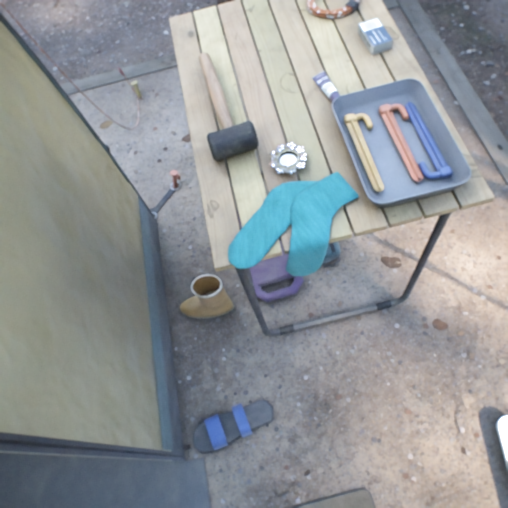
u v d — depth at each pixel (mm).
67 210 947
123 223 1321
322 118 955
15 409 616
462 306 1425
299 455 1293
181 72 1085
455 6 2070
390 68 994
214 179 920
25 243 743
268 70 1045
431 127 891
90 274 982
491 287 1438
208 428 1309
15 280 690
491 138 1698
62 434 711
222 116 939
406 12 2088
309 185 870
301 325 1448
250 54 1080
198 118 1006
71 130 1073
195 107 1024
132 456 951
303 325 1448
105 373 928
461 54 1921
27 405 645
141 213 1520
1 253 671
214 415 1343
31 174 819
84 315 899
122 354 1056
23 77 887
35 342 707
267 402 1354
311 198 846
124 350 1071
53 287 799
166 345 1436
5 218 708
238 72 1057
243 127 894
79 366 827
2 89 807
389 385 1346
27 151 830
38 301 740
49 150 942
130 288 1236
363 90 922
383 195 841
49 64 2300
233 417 1346
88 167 1133
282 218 844
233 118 991
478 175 836
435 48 1955
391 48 1021
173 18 1187
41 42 2397
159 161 1885
